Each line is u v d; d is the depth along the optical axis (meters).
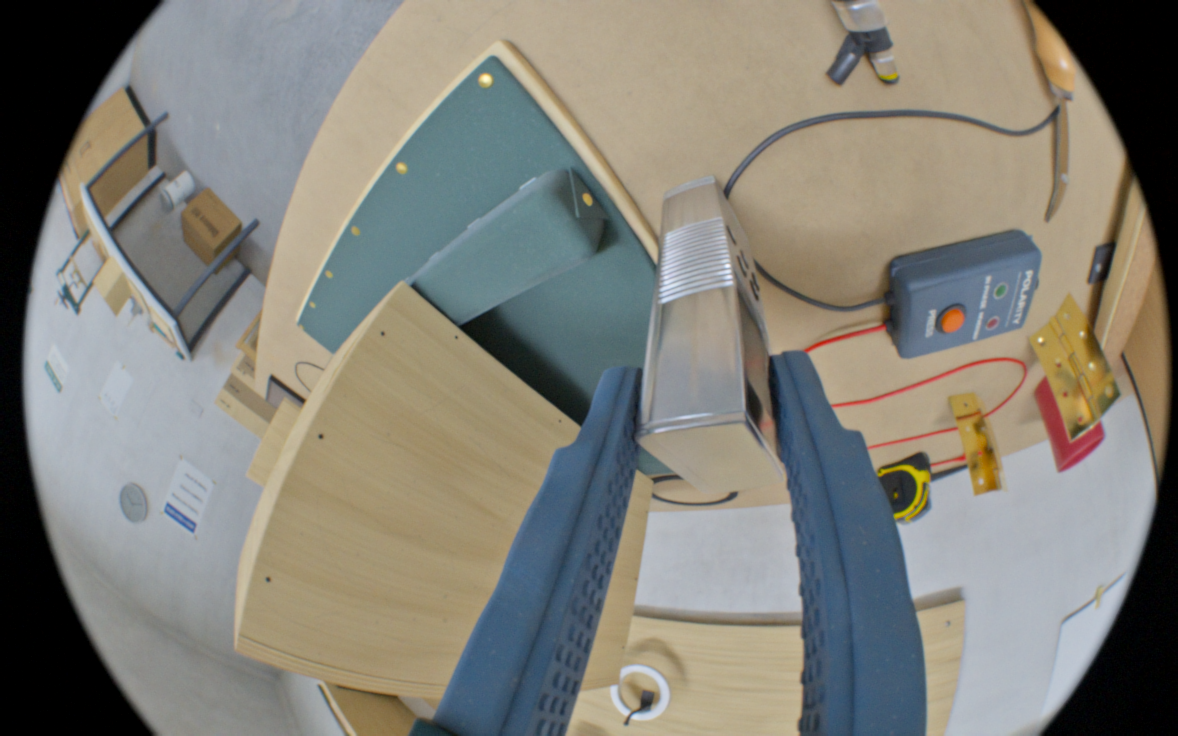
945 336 0.142
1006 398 0.193
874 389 0.238
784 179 0.136
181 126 0.558
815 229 0.152
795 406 0.068
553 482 0.068
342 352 0.184
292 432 0.183
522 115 0.122
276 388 0.537
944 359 0.189
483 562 0.167
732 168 0.139
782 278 0.182
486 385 0.200
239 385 1.455
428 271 0.168
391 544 0.130
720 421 0.071
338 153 0.152
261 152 0.867
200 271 1.238
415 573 0.134
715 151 0.135
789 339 0.219
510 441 0.205
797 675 0.305
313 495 0.108
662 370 0.088
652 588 0.538
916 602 0.274
